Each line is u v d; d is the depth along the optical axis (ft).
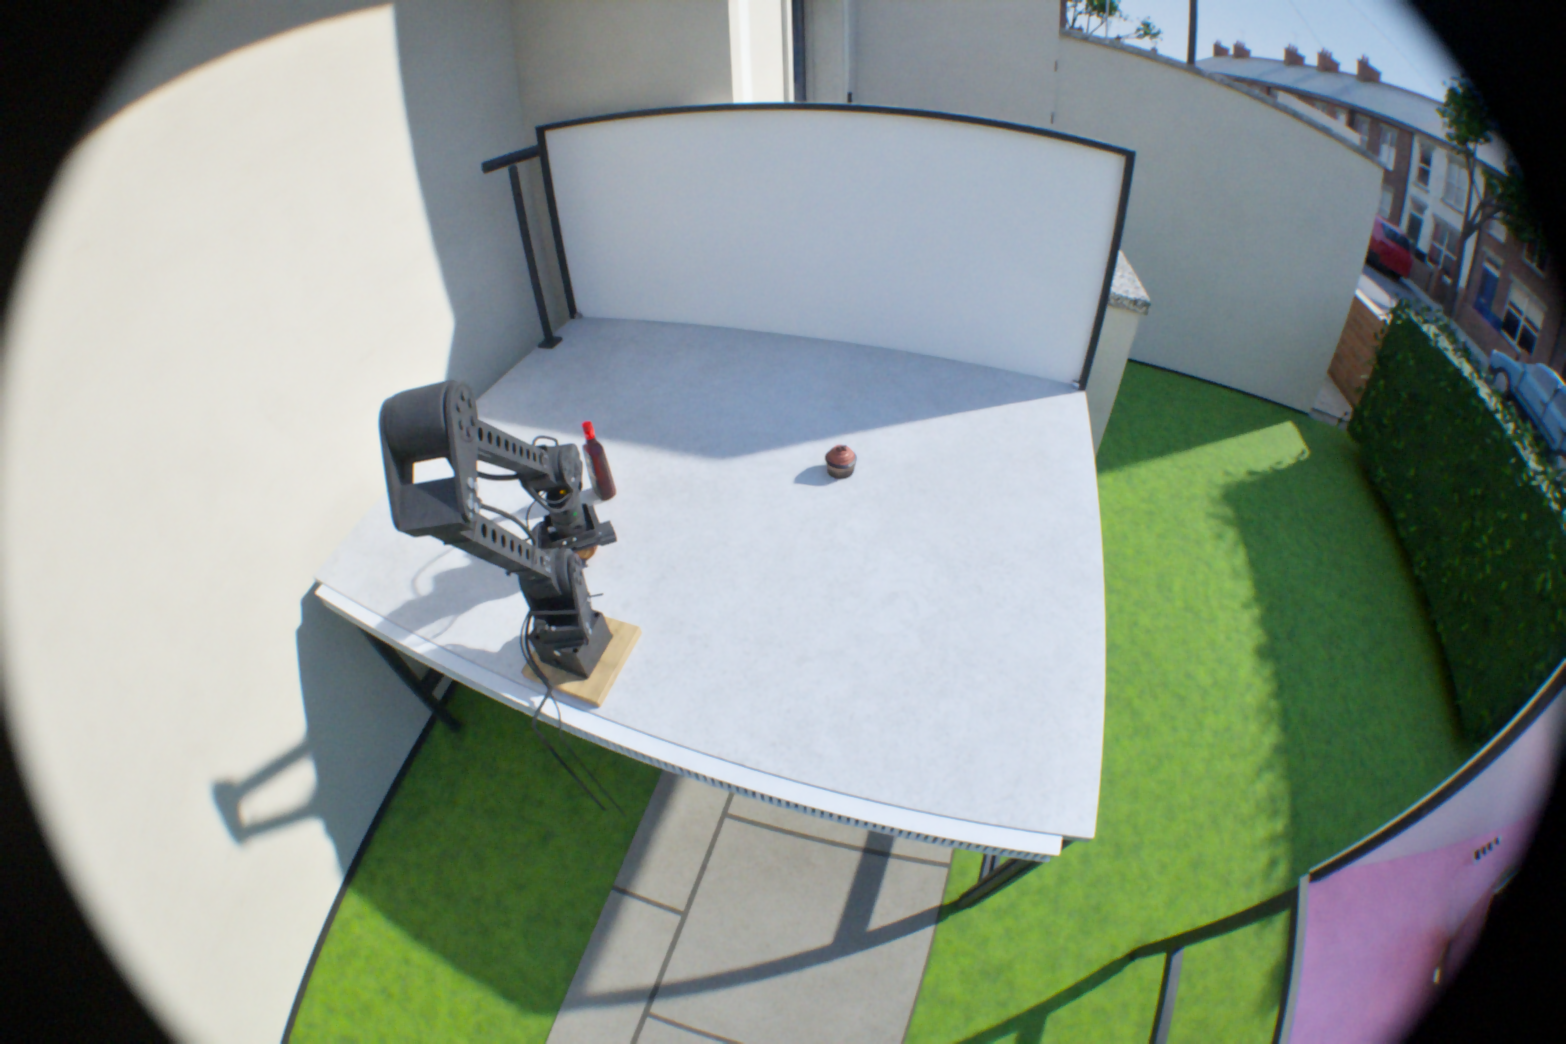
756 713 2.842
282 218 2.627
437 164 3.896
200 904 1.993
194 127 1.507
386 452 1.516
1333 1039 0.950
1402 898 1.385
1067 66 6.789
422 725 5.136
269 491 3.159
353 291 3.538
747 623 3.229
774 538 3.670
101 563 1.665
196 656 2.515
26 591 0.945
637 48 3.981
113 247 1.282
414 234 3.964
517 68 4.236
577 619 2.775
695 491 3.989
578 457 3.217
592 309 5.964
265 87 1.908
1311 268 7.179
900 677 2.961
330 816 3.779
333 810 3.828
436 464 4.333
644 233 5.165
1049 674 2.913
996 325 4.782
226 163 1.935
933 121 3.739
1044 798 2.428
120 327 1.562
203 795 2.388
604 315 5.977
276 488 3.223
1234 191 7.038
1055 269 4.246
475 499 1.661
